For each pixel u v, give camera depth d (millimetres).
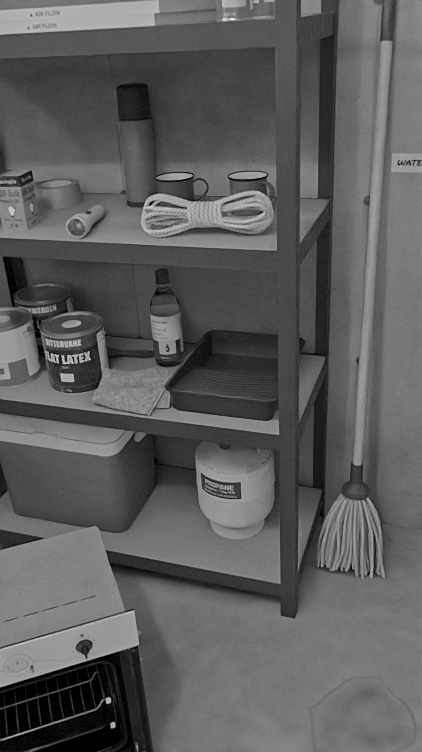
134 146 1554
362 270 1670
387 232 1611
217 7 1198
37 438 1780
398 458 1876
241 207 1341
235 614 1721
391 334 1721
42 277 1972
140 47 1194
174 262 1361
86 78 1669
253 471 1697
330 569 1823
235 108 1591
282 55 1127
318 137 1563
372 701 1487
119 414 1582
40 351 1861
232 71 1556
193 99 1612
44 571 1350
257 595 1773
